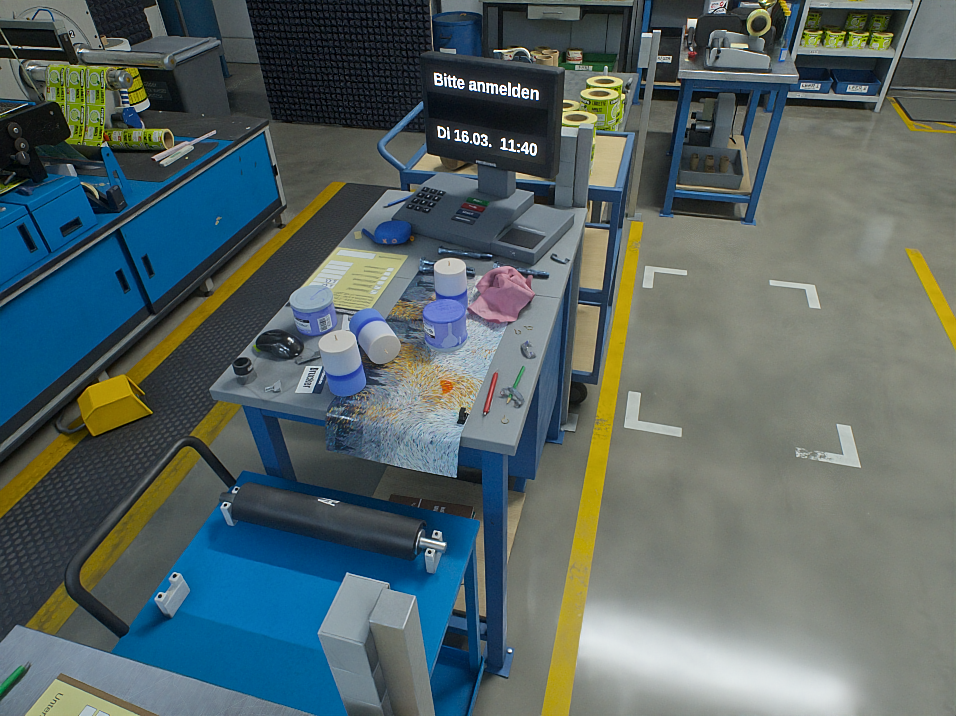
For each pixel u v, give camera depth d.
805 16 4.969
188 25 5.945
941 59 5.470
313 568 1.186
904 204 3.934
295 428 2.543
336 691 1.011
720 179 3.746
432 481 2.088
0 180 2.402
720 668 1.764
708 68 3.371
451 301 1.390
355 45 4.836
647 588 1.959
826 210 3.899
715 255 3.513
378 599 0.675
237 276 3.461
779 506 2.186
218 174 3.222
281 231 3.864
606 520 2.159
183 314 3.197
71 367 2.563
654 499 2.223
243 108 5.764
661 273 3.382
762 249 3.550
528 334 1.420
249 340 3.004
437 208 1.808
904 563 2.003
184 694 0.878
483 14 5.463
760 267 3.403
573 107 2.621
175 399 2.691
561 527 2.142
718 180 3.753
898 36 4.994
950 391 2.611
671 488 2.259
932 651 1.786
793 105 5.434
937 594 1.919
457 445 1.179
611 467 2.342
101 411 2.477
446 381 1.301
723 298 3.183
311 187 4.367
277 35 4.946
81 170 3.019
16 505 2.269
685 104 3.480
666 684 1.735
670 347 2.886
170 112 3.664
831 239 3.618
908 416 2.506
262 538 1.241
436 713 1.558
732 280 3.310
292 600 1.136
